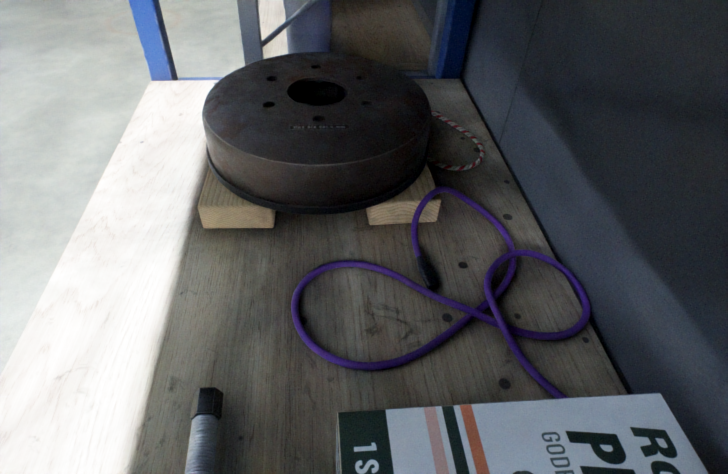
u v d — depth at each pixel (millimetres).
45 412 403
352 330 473
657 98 398
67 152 953
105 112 1070
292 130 520
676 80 377
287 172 500
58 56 1276
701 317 360
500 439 303
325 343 461
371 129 529
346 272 529
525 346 465
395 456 293
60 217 812
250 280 516
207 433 362
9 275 716
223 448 385
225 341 459
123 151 686
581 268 520
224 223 566
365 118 544
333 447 389
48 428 393
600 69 475
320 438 394
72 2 1580
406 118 551
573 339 472
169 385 424
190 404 412
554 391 422
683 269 376
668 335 394
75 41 1351
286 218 591
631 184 434
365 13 1244
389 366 439
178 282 511
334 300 500
